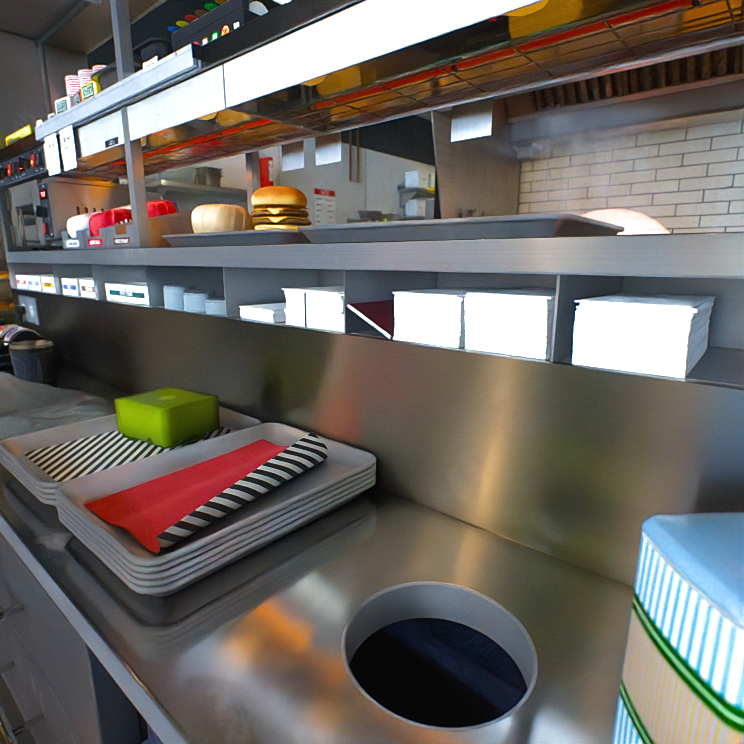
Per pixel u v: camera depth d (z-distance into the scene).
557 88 2.743
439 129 2.537
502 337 0.537
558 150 3.104
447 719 0.597
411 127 5.957
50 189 1.347
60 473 0.676
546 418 0.512
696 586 0.216
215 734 0.332
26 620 0.653
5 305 2.676
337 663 0.391
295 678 0.376
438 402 0.599
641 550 0.264
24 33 1.591
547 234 0.525
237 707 0.352
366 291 0.705
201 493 0.591
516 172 3.240
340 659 0.395
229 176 4.242
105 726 0.499
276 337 0.786
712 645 0.209
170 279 1.083
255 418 0.845
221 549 0.481
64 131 1.171
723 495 0.420
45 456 0.735
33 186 1.418
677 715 0.229
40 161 1.335
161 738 0.360
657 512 0.457
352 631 0.441
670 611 0.234
